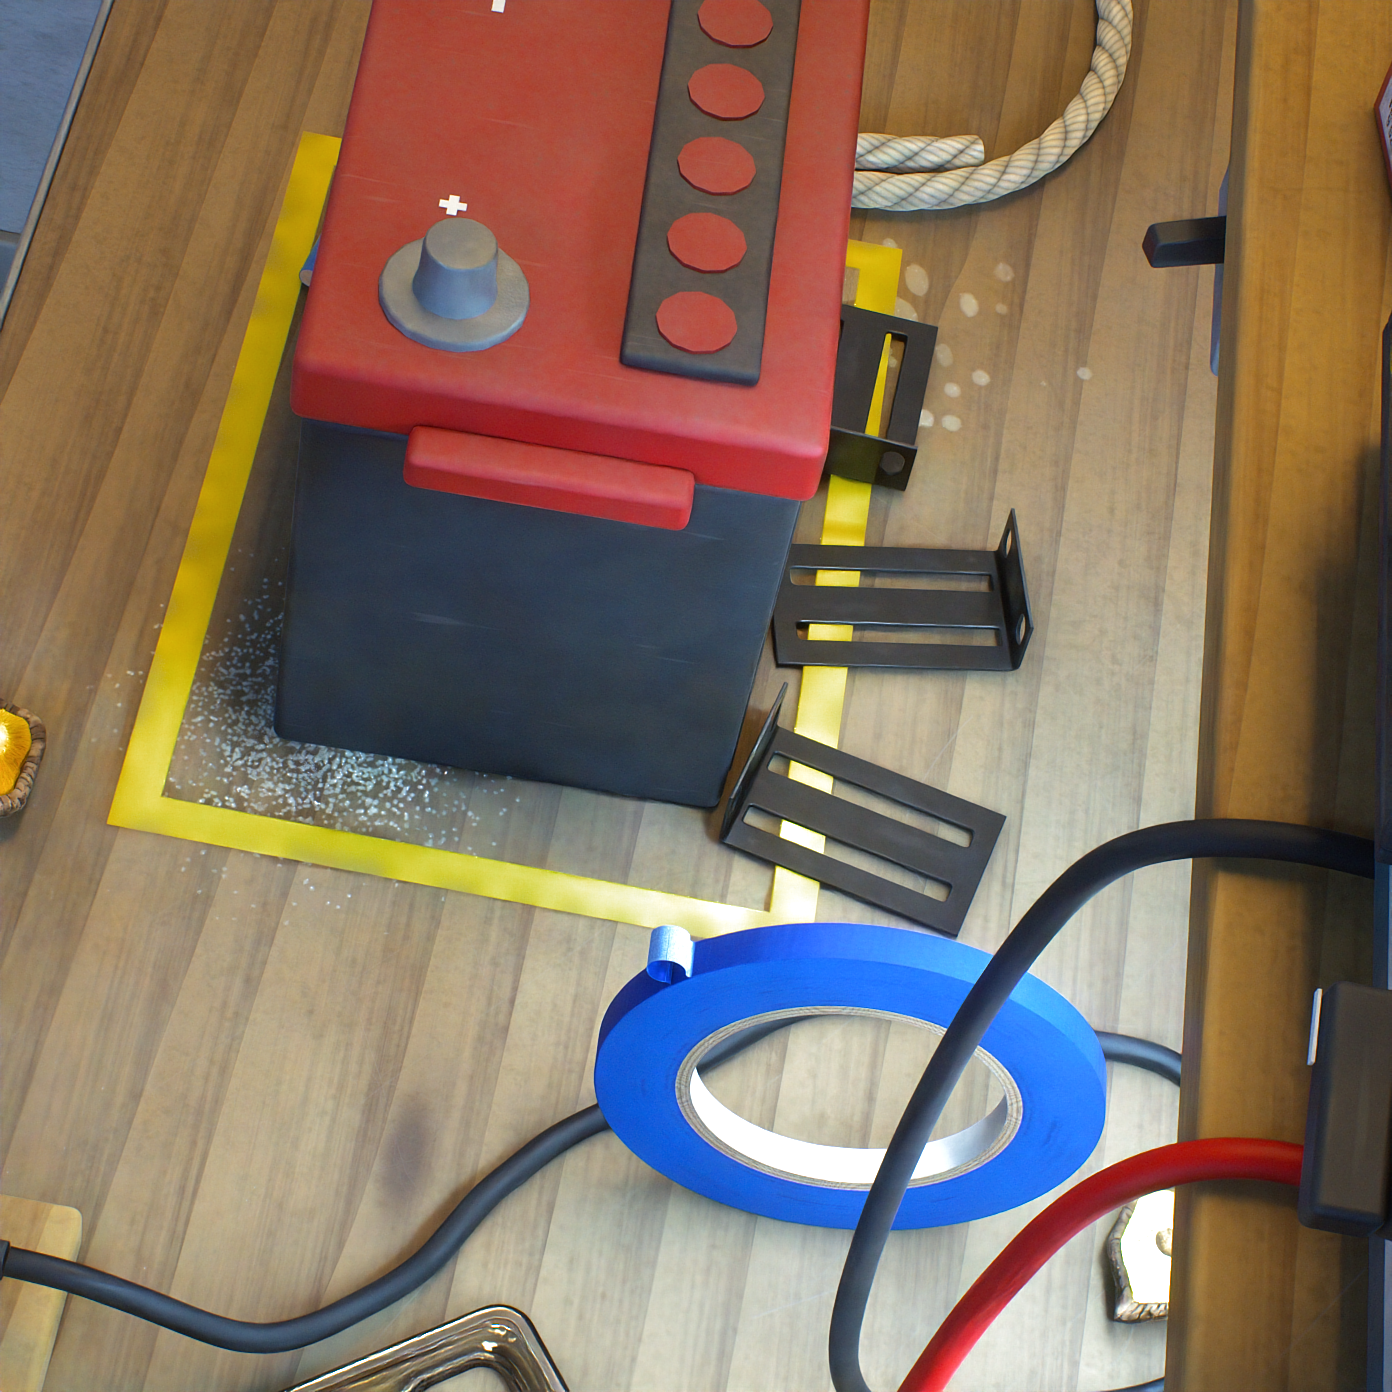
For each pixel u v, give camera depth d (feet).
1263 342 2.477
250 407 3.467
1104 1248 3.055
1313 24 2.684
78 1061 3.020
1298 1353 2.006
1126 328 3.713
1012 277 3.734
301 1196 2.974
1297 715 2.282
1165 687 3.434
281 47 3.781
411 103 3.020
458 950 3.140
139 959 3.088
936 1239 3.037
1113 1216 3.075
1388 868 2.102
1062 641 3.449
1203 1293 2.021
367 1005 3.093
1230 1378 1.990
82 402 3.451
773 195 2.993
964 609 3.439
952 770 3.337
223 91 3.730
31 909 3.102
